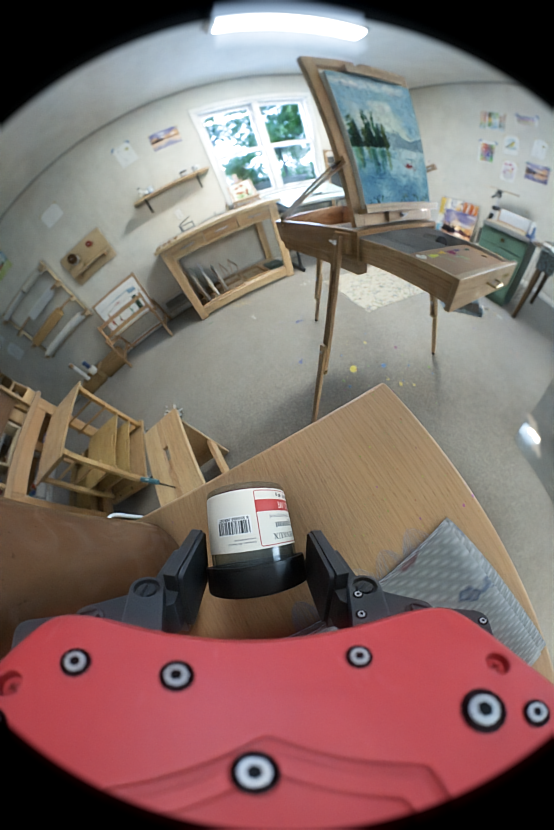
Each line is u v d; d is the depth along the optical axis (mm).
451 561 80
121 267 1440
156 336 2168
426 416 946
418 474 113
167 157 746
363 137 175
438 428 900
